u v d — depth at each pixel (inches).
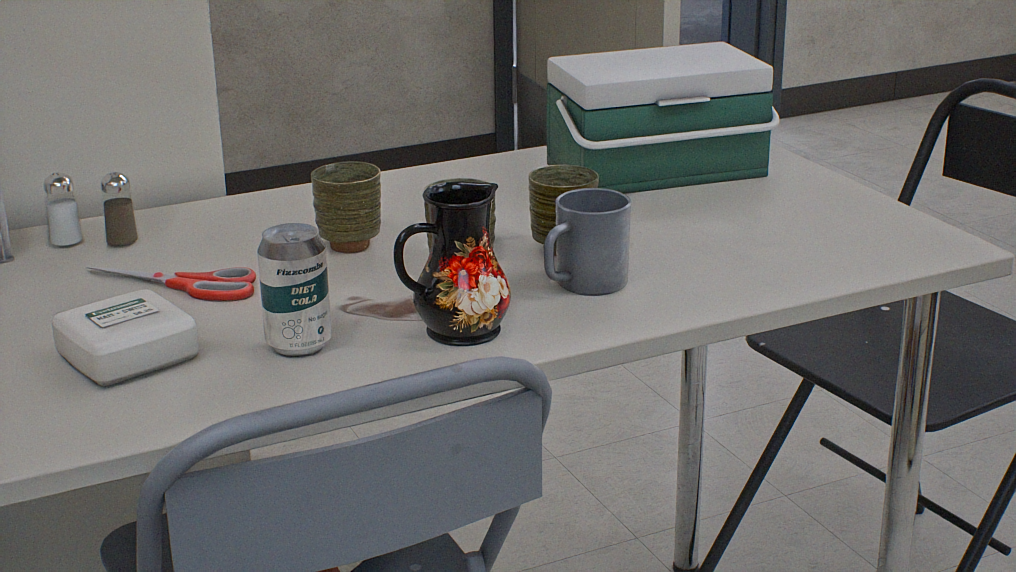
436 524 52.45
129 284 62.78
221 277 62.20
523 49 163.39
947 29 192.68
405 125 163.09
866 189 72.93
